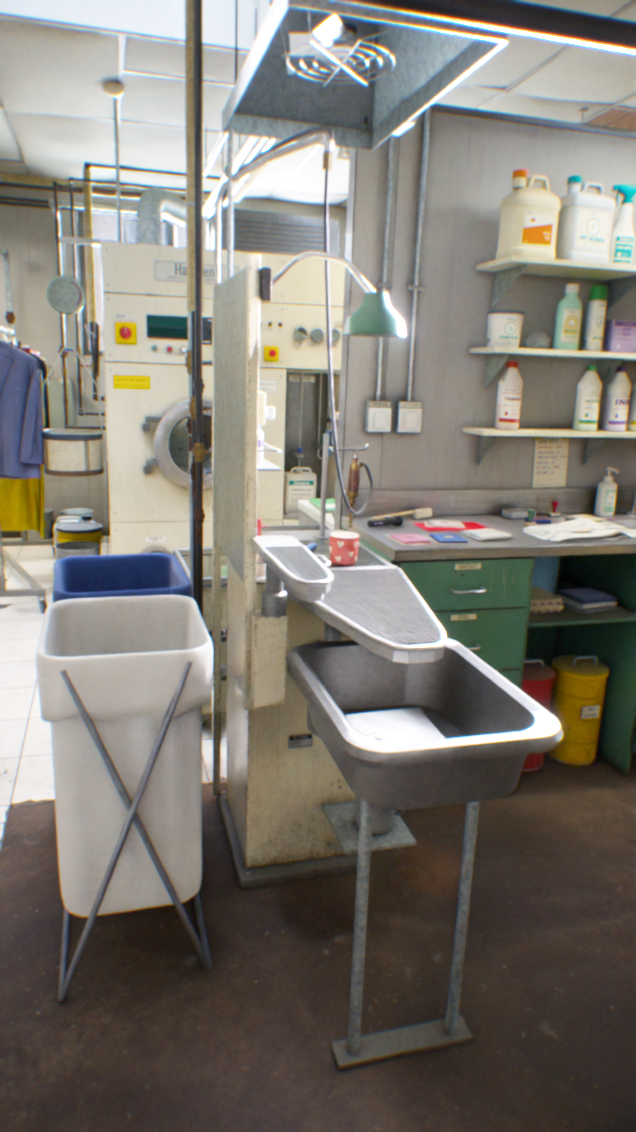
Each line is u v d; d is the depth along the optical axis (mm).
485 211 2698
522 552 2442
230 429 1935
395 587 1836
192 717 1688
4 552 5242
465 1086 1557
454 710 1707
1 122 4451
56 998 1738
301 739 2107
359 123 2075
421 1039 1649
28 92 3869
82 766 1639
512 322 2661
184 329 4179
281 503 4584
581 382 2860
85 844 1688
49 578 5154
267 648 1791
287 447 4914
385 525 2697
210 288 4167
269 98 1971
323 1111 1494
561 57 3286
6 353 4131
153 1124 1456
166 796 1712
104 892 1688
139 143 4796
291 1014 1717
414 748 1257
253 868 2170
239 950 1901
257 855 2168
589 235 2622
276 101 1982
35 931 1941
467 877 1566
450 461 2907
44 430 4401
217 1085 1540
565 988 1819
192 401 2361
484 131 2626
